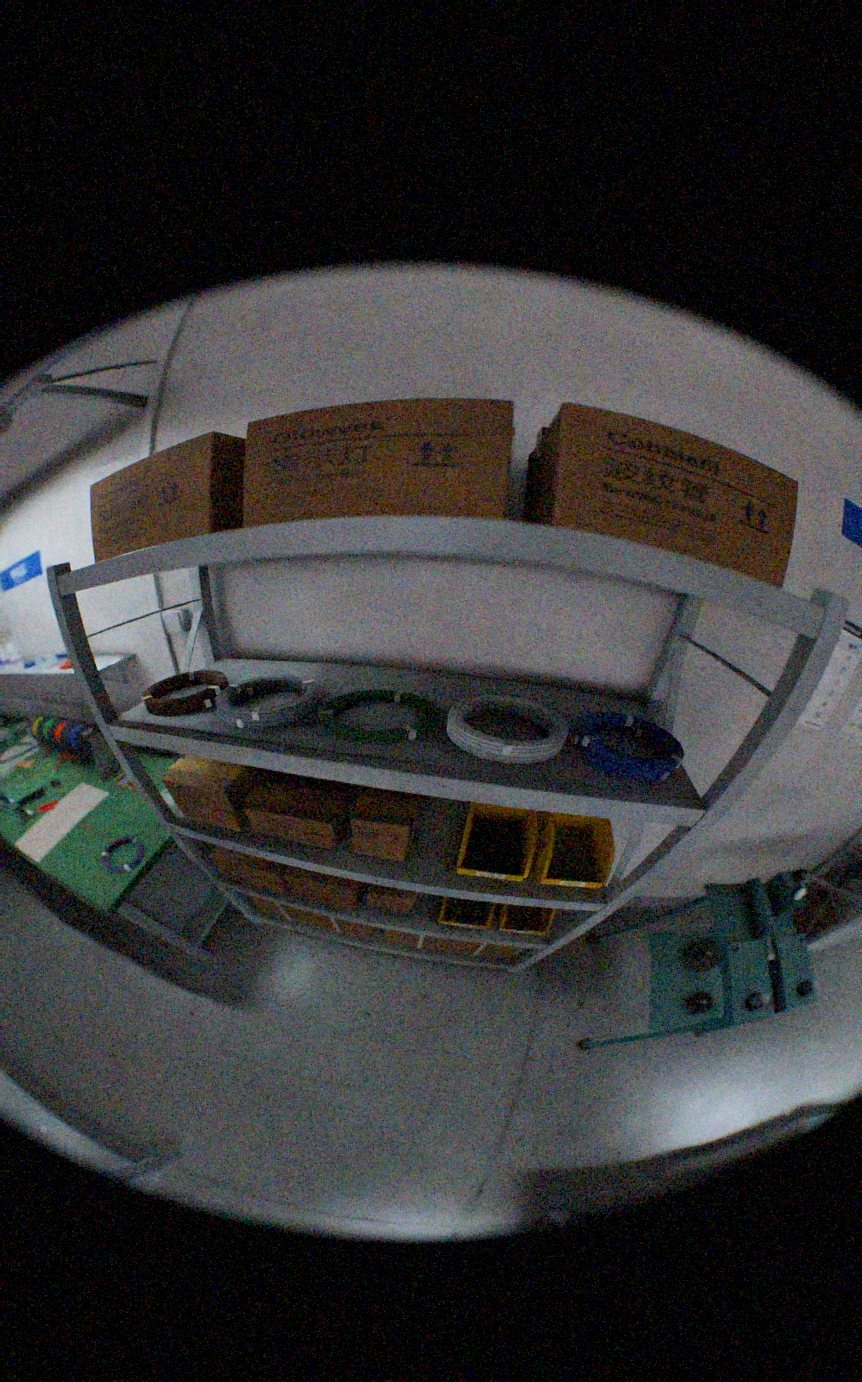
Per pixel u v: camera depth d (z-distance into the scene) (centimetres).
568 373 27.0
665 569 26.3
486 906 109.3
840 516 27.4
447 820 95.2
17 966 81.7
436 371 32.5
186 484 31.6
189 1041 82.4
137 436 44.5
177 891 112.5
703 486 21.6
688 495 23.4
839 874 90.8
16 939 95.9
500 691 79.6
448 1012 111.1
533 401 36.0
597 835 82.8
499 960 123.5
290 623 88.3
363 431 25.4
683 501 24.2
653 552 25.5
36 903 121.7
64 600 42.3
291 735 60.5
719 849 114.3
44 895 128.4
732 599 25.9
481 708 67.8
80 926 119.6
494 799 53.1
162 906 103.4
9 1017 51.4
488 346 23.8
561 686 86.0
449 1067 86.1
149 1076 58.7
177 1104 49.3
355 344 25.4
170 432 45.4
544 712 64.5
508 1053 91.0
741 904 81.5
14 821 90.7
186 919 116.7
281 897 108.8
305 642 91.7
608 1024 97.9
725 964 62.6
